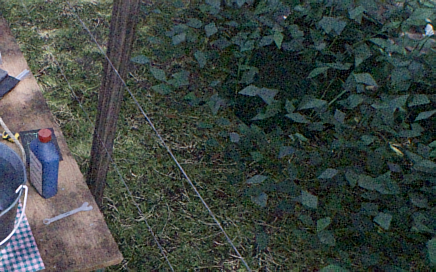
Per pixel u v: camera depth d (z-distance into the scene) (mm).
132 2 1060
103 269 1270
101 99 1335
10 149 1071
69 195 1299
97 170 1591
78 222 1239
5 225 1046
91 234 1215
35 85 1615
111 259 1168
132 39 1161
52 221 1236
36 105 1546
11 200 1179
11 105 1543
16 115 1511
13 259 1159
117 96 1306
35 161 1189
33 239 1200
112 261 1172
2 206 1247
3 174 1146
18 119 1499
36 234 1211
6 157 1094
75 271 1151
